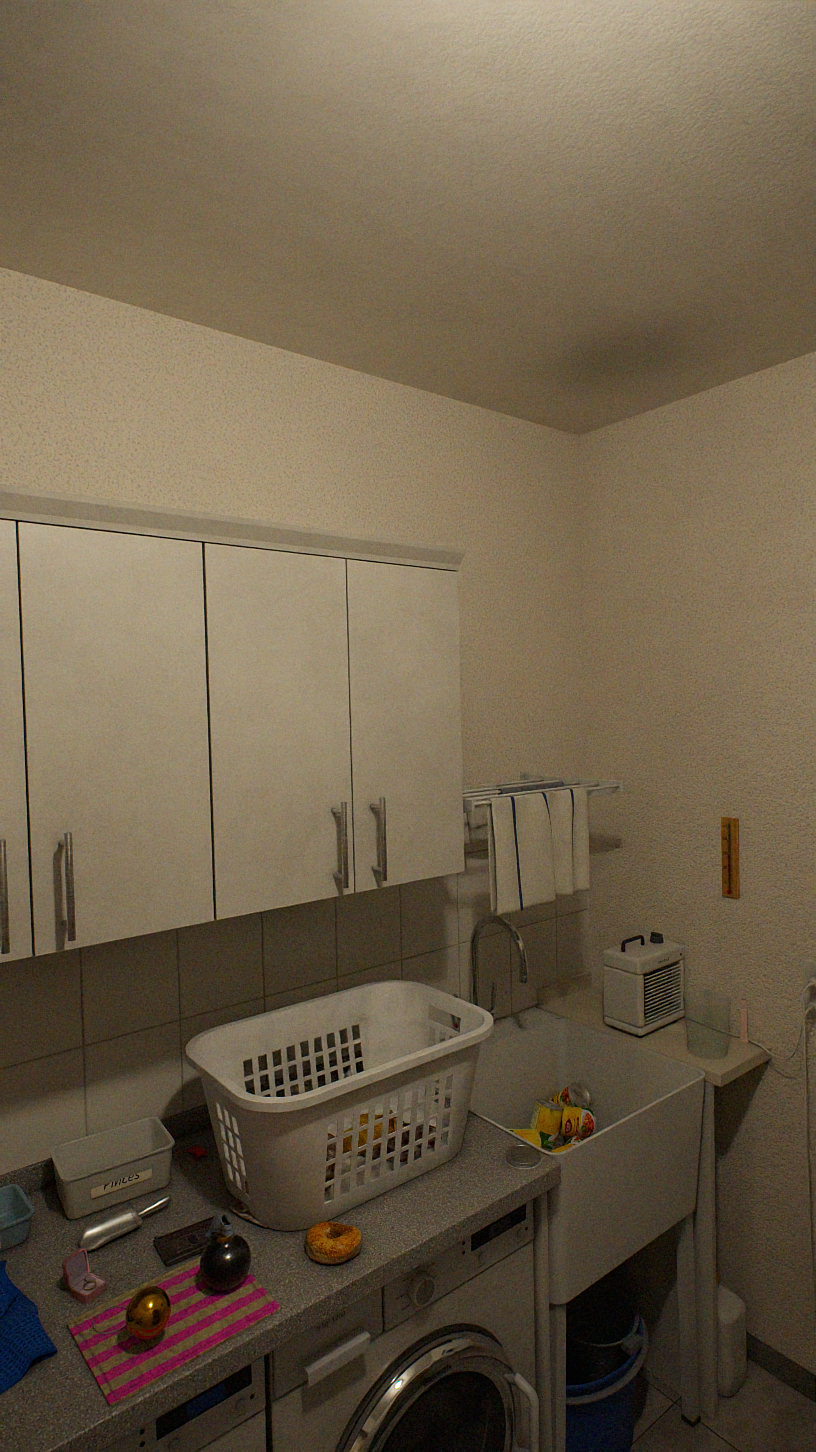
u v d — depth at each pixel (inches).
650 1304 85.11
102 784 51.27
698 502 88.18
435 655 68.51
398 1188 60.47
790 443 80.00
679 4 38.61
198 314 67.69
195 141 47.12
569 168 50.28
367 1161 58.27
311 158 48.81
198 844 55.34
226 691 56.54
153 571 53.21
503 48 40.96
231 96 43.73
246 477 72.44
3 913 46.19
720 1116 88.87
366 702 64.06
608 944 100.18
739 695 85.26
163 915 53.84
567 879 78.62
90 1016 64.02
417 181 51.19
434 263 60.73
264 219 54.78
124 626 52.06
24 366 60.88
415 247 58.55
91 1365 44.52
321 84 43.04
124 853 52.18
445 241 57.88
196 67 41.70
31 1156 61.38
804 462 78.99
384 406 81.99
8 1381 43.62
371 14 38.76
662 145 48.40
